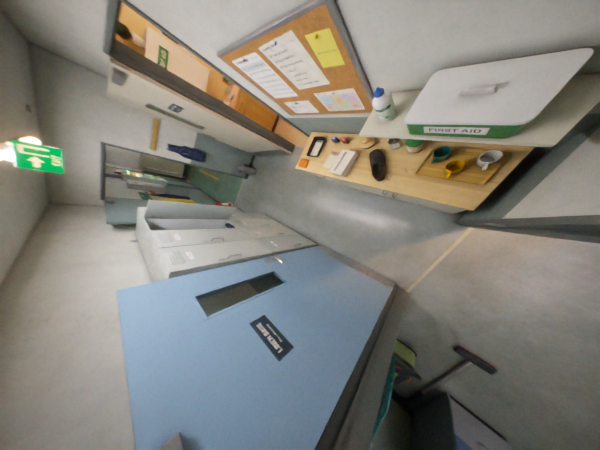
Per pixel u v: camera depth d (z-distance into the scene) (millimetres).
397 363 1467
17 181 1201
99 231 1751
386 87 664
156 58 1765
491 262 1358
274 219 3021
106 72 1589
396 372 1472
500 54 427
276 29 538
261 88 950
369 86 683
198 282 987
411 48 481
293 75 744
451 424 1278
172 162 5381
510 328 1296
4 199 1033
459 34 411
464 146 853
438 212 1569
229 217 2308
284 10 484
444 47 451
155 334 651
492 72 432
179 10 600
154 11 641
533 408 1228
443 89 493
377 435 1441
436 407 1499
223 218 2158
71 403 662
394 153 1054
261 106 2602
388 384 832
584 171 399
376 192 1619
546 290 1192
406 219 1731
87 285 1148
